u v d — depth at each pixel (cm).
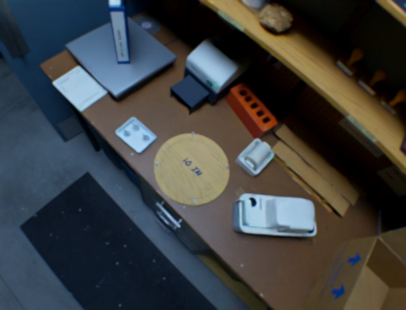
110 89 86.1
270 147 90.0
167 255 156.4
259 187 88.9
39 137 172.0
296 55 62.4
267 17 61.4
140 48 96.5
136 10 123.3
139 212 164.2
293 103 98.7
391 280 77.4
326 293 69.6
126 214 162.1
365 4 55.2
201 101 94.4
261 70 99.4
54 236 147.8
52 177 162.5
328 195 88.8
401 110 62.8
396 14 36.1
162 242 159.1
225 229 80.5
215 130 95.4
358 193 91.8
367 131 56.8
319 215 88.7
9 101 178.8
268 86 102.4
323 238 85.3
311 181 89.9
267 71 97.5
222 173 87.2
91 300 137.3
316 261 81.4
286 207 68.8
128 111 91.9
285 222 66.9
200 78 93.7
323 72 61.8
